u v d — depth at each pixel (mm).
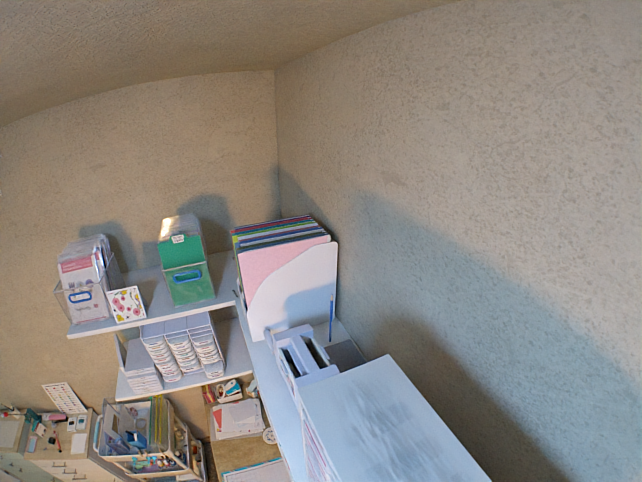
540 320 231
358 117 489
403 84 355
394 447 189
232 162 1009
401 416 216
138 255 1015
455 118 290
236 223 1134
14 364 905
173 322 952
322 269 695
